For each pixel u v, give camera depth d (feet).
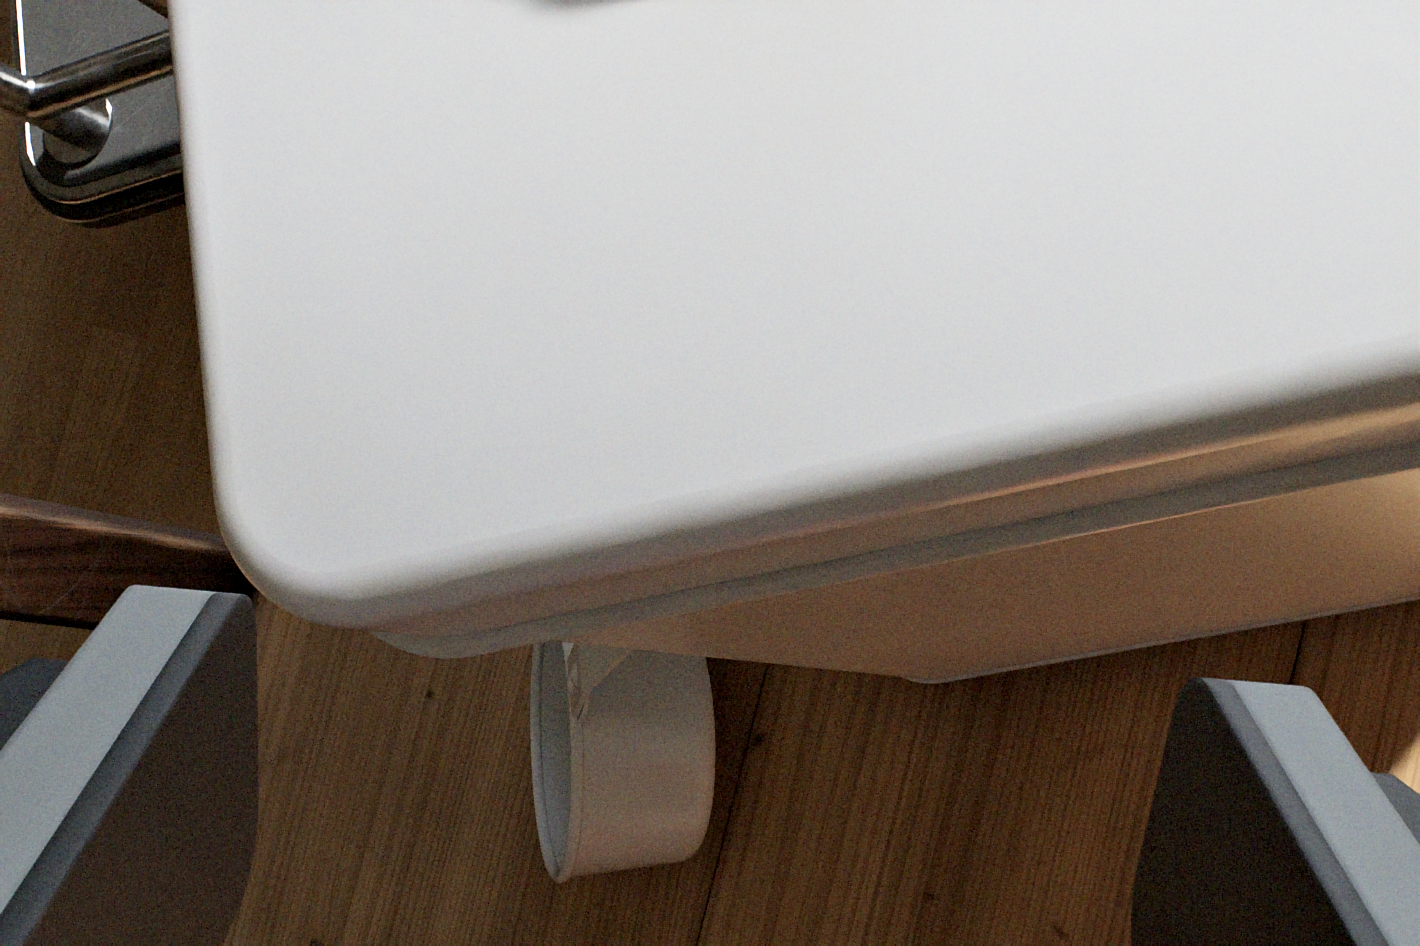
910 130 0.548
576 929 1.699
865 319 0.544
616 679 1.453
